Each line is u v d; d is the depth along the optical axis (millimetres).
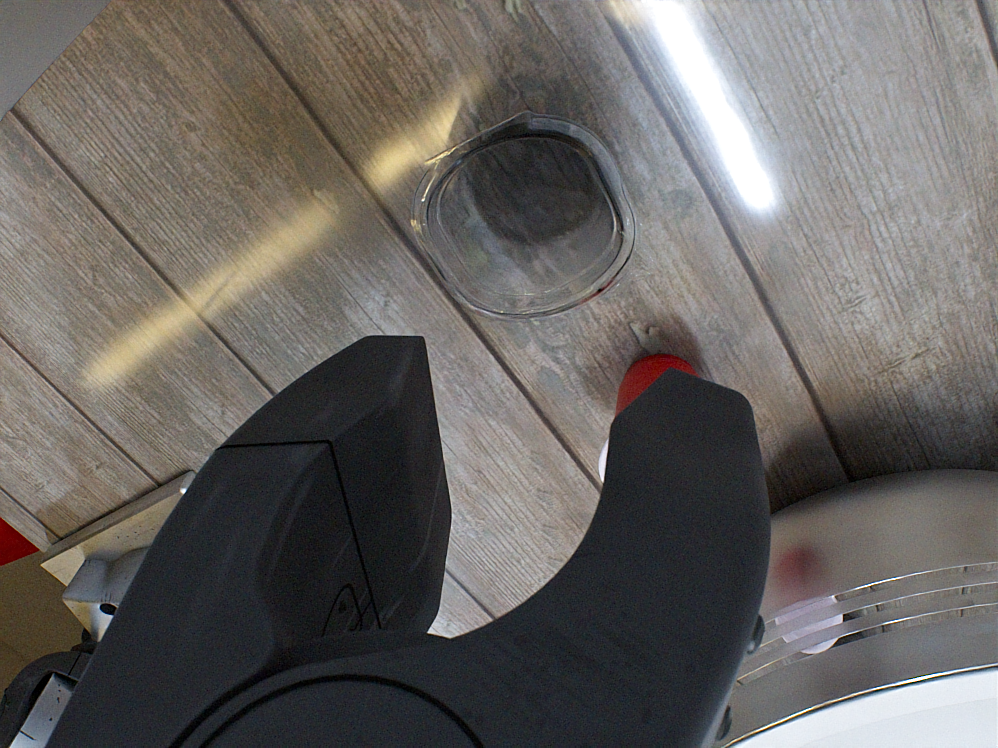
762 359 299
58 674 329
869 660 227
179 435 363
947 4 215
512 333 306
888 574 246
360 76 251
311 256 295
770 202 261
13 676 2274
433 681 83
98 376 346
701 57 235
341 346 319
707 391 132
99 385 350
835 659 234
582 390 319
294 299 308
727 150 252
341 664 85
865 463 325
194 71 255
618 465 111
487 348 311
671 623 87
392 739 78
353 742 78
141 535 390
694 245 274
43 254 308
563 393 321
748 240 270
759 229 267
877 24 222
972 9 215
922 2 216
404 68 248
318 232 288
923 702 217
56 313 327
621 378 313
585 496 355
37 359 345
